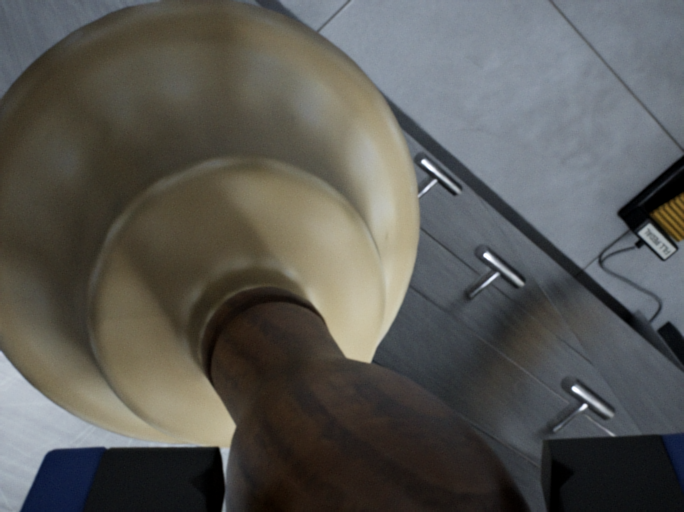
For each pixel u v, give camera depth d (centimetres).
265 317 15.6
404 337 75.9
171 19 22.0
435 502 9.9
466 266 107.5
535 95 158.0
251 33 22.2
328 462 10.6
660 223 174.7
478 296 102.4
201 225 17.9
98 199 19.4
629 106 164.6
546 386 98.8
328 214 18.5
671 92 165.6
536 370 99.6
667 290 190.8
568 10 151.5
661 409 137.1
